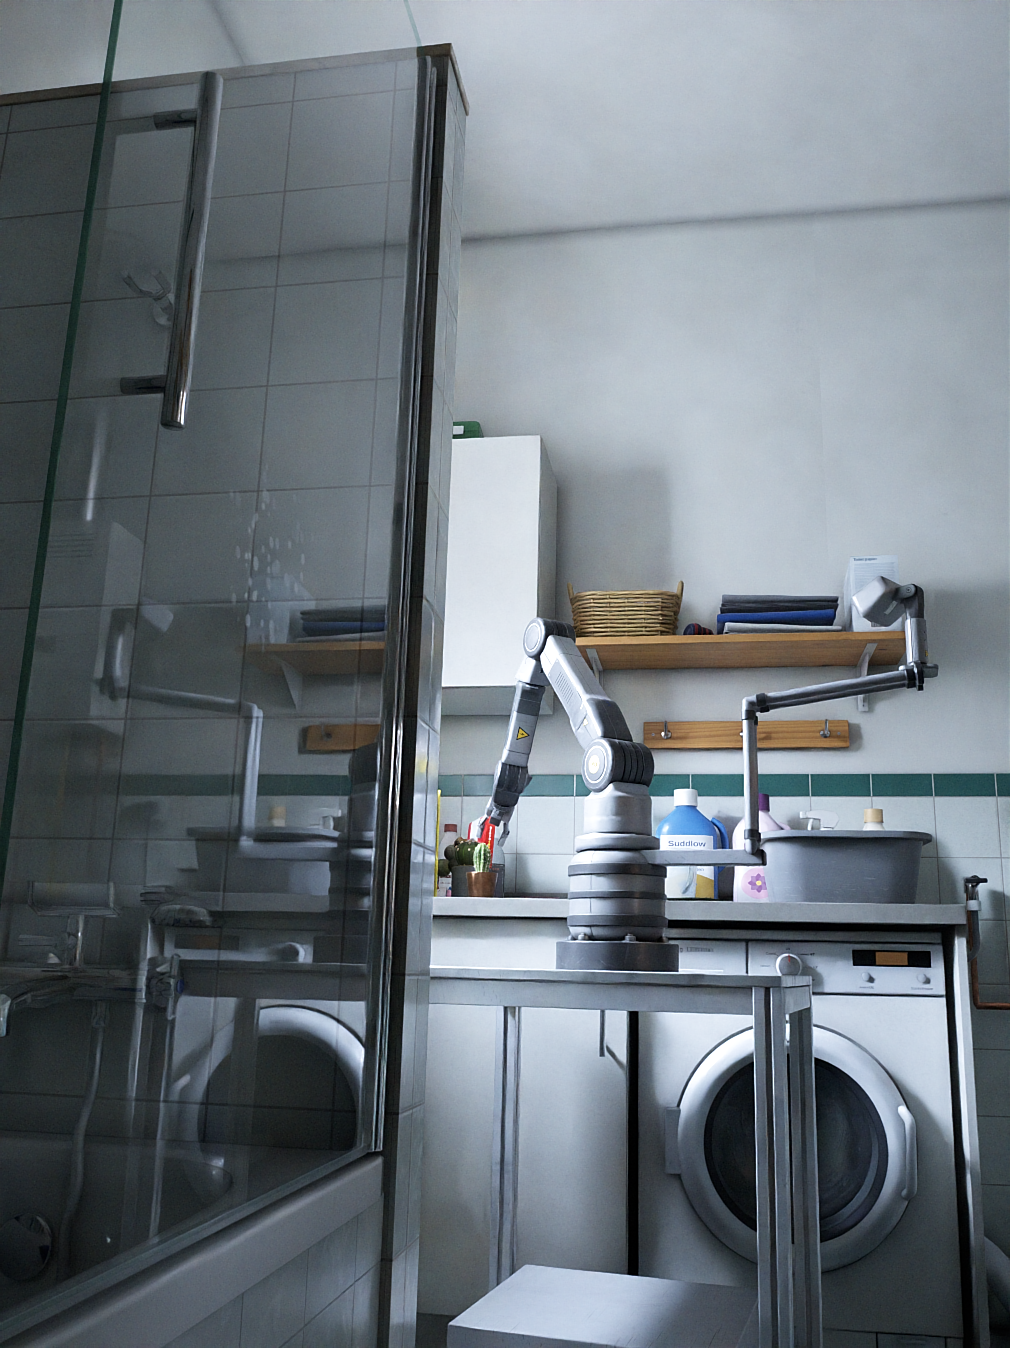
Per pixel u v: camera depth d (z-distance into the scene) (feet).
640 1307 5.866
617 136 10.023
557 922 7.792
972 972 8.922
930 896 9.265
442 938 7.893
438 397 4.996
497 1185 7.033
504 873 9.604
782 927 8.362
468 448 9.753
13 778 2.020
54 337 5.290
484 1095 7.594
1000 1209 8.634
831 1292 7.064
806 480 10.321
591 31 8.893
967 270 10.560
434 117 5.172
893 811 9.474
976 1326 6.833
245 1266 2.820
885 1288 7.020
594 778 6.471
